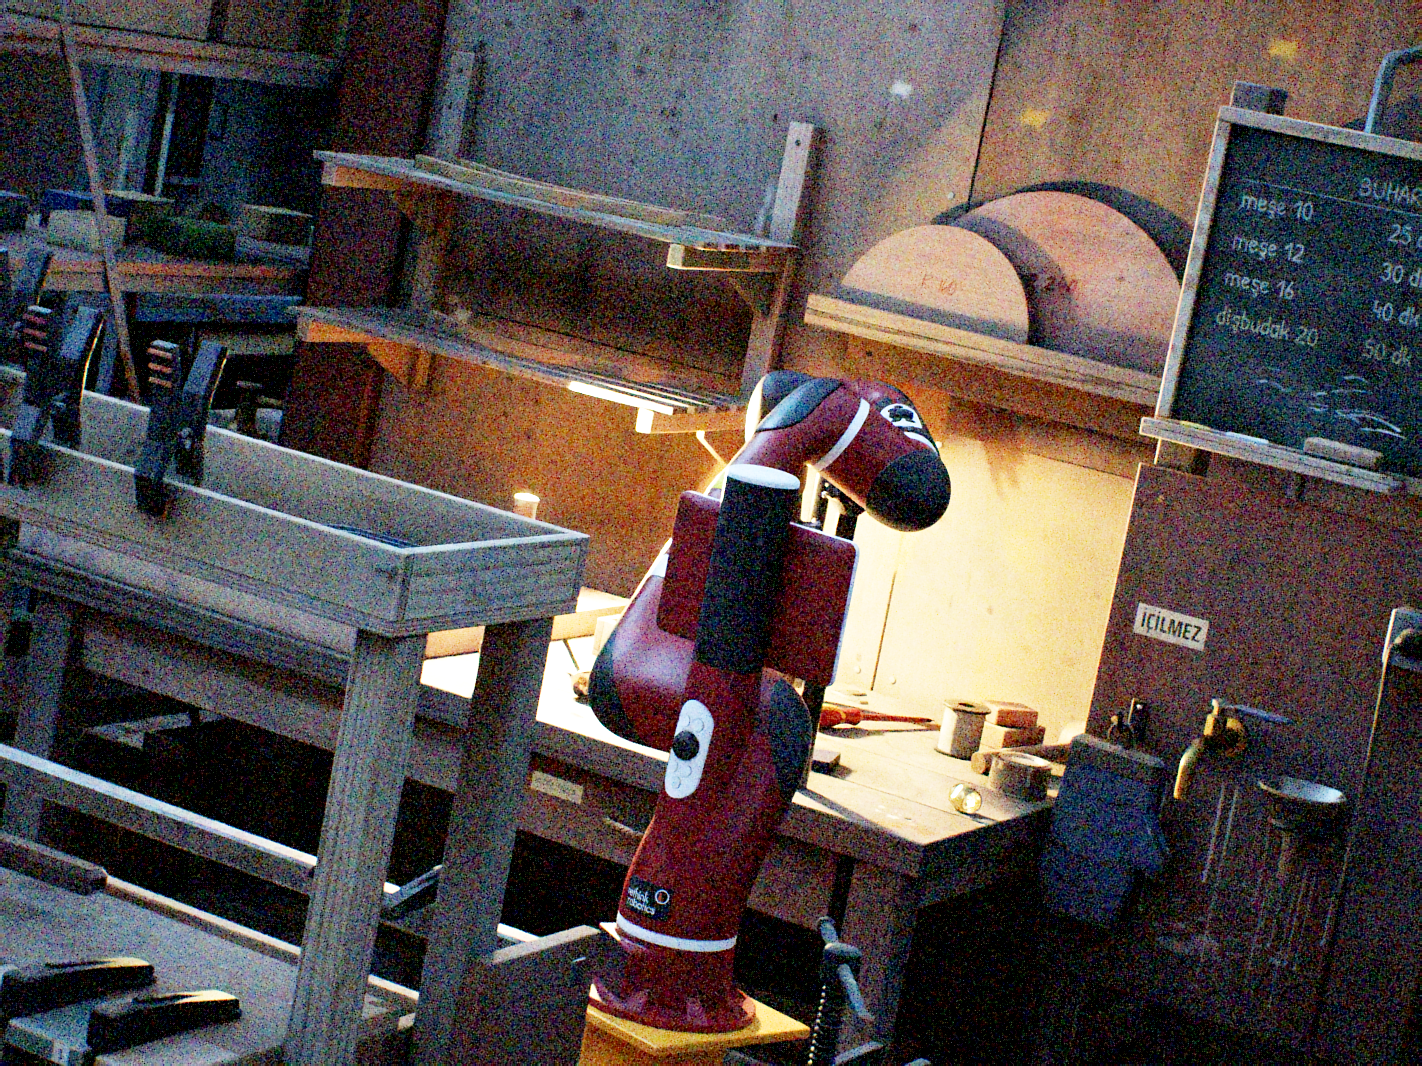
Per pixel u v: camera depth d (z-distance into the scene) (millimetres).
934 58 4827
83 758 5524
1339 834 4208
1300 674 4224
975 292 4738
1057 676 4771
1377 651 4173
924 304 4771
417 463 5307
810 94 4930
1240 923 4278
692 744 3601
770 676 3698
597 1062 3653
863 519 4916
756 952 5037
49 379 2442
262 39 5320
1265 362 4234
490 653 2503
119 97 7464
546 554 2473
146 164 5609
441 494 2582
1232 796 4277
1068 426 4748
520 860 5242
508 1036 2571
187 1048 2357
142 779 5467
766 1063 4433
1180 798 4158
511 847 2542
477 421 5247
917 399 4863
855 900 4119
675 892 3610
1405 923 4170
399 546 2521
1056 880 4336
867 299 4813
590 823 4310
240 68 5136
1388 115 4497
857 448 3925
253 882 5361
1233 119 4231
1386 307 4152
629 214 4831
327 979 2380
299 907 5194
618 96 5094
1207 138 4626
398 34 5254
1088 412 4705
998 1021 4842
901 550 4886
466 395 5256
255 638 4520
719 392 4969
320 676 4468
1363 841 4192
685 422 4788
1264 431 4238
